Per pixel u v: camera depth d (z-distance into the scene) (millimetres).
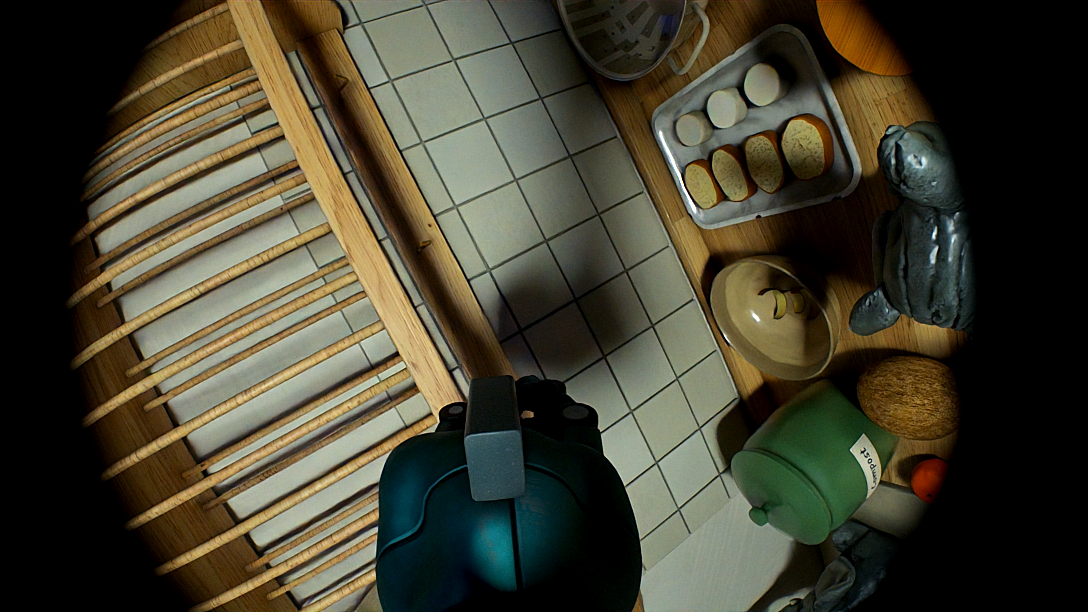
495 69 598
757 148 483
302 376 510
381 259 322
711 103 503
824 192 445
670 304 671
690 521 667
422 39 566
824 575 588
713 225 621
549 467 118
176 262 423
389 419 540
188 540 360
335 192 313
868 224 423
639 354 649
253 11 296
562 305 613
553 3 626
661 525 650
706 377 688
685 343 677
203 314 476
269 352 499
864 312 287
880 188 392
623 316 643
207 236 481
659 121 619
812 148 421
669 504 655
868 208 414
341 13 531
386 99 548
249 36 295
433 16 572
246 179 498
